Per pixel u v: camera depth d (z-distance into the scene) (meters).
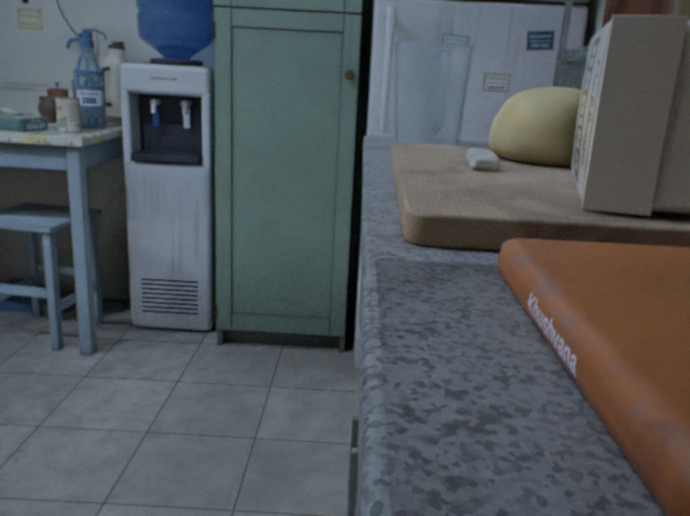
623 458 0.155
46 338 2.321
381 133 1.895
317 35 2.017
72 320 2.491
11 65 2.531
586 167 0.355
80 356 2.193
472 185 0.427
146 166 2.251
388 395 0.178
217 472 1.606
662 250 0.272
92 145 2.134
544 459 0.152
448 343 0.215
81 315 2.159
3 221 2.127
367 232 0.362
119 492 1.515
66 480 1.550
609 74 0.332
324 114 2.082
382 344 0.212
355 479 0.609
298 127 2.096
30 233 2.410
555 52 1.819
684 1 3.681
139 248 2.334
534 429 0.165
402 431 0.161
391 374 0.191
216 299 2.262
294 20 2.001
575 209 0.363
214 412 1.881
